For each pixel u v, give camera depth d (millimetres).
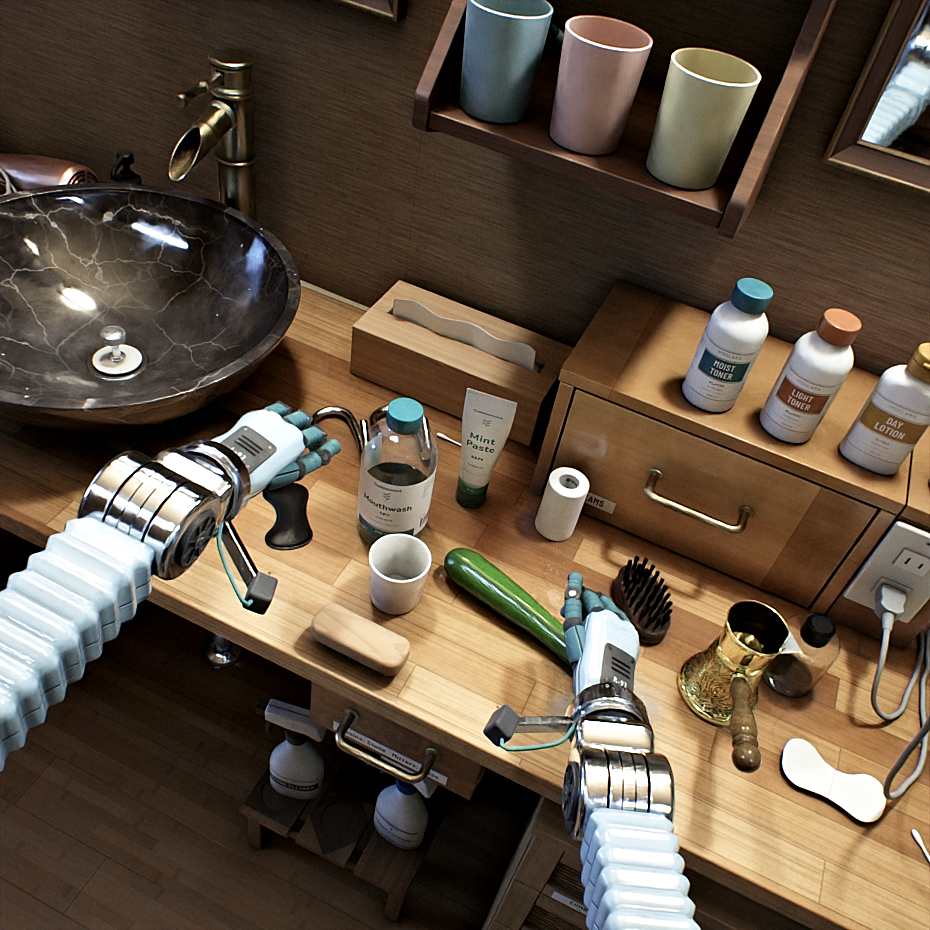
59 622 493
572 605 765
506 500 1007
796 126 853
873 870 762
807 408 828
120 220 1096
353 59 1000
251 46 1044
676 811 773
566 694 840
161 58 1106
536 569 942
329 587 885
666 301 1011
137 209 1098
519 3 733
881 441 825
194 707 1583
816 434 880
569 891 915
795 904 734
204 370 1011
